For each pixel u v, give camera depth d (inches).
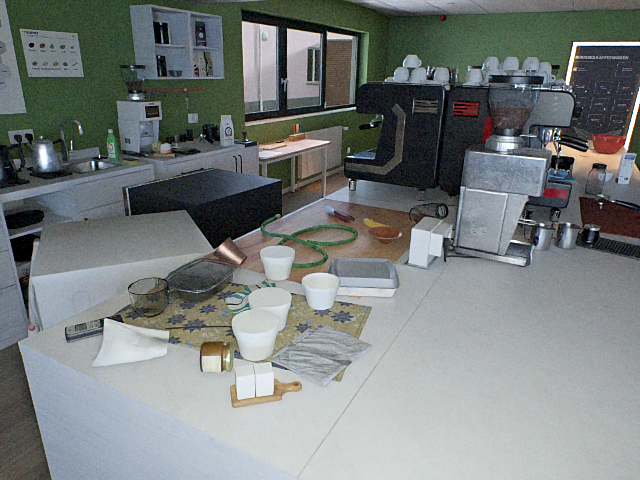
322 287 55.43
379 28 316.43
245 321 43.44
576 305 55.70
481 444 34.49
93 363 41.93
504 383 41.34
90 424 43.48
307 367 42.33
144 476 41.45
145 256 69.25
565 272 64.94
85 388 41.85
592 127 284.09
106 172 117.46
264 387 38.18
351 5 267.18
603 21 271.26
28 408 86.45
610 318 52.91
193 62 155.81
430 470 32.12
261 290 49.55
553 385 41.24
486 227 66.97
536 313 53.60
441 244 63.55
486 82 88.60
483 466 32.56
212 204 99.71
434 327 50.11
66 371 42.54
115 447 42.45
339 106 290.60
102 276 65.76
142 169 126.79
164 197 101.08
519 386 41.00
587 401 39.33
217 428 35.36
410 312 53.10
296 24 229.70
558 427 36.34
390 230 75.46
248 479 34.00
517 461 33.05
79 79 130.41
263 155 183.99
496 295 57.69
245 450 33.40
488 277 62.72
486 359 44.74
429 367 43.31
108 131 128.64
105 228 80.52
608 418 37.44
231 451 33.91
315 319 50.82
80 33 128.17
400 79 97.37
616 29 269.46
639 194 109.18
